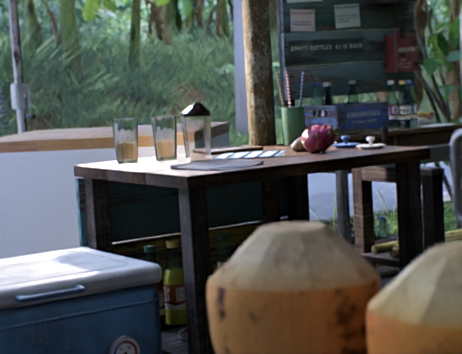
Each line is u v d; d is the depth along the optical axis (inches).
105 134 151.76
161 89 632.59
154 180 103.87
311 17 207.73
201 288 101.54
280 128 589.66
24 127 187.26
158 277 101.46
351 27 213.18
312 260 34.06
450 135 210.39
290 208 131.87
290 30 205.27
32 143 147.51
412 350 28.51
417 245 115.98
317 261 34.10
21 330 94.32
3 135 546.43
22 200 148.66
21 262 106.59
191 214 100.51
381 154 111.47
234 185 128.18
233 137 574.76
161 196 122.90
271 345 33.73
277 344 33.67
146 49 667.39
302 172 106.12
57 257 108.34
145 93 633.17
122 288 99.80
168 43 649.25
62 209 147.79
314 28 208.26
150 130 155.45
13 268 103.50
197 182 99.70
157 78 643.08
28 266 104.14
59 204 147.79
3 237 149.74
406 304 29.15
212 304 34.97
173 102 609.27
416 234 115.82
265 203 130.38
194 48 705.58
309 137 114.25
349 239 198.12
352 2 212.97
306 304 33.34
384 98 260.00
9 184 148.74
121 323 99.59
